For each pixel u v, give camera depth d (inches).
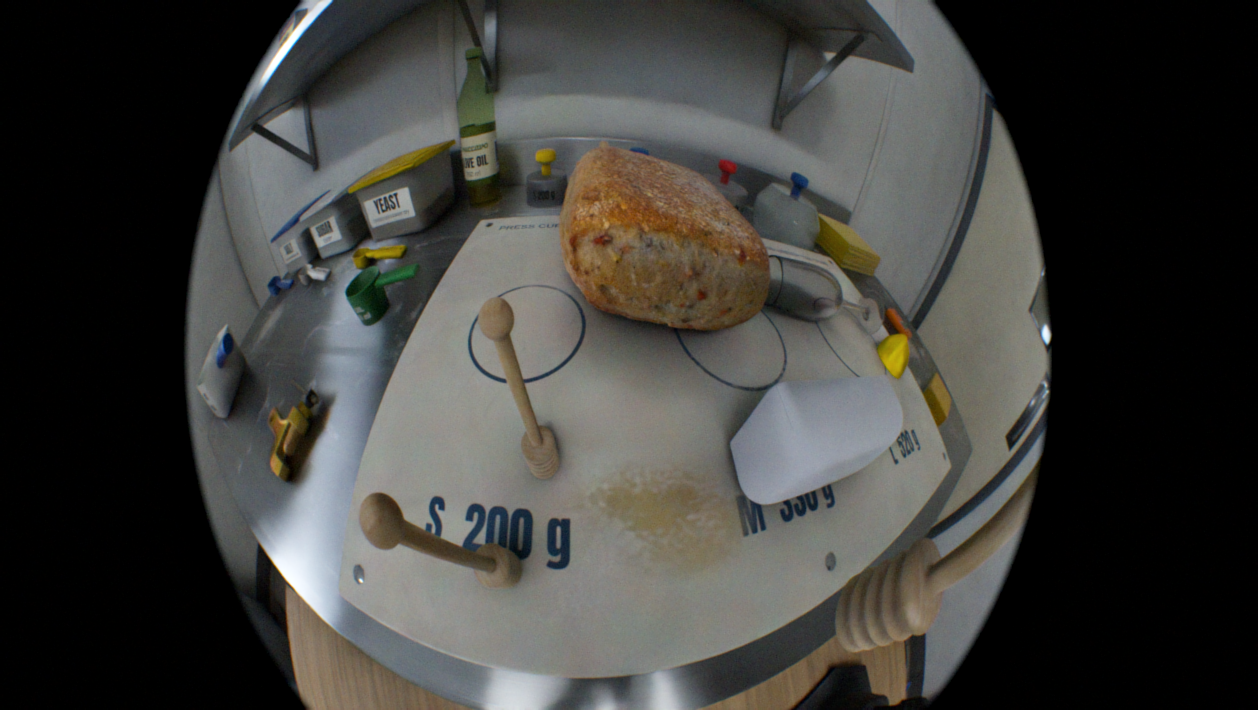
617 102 16.95
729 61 14.10
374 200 11.69
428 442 5.98
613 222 5.29
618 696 3.28
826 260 16.64
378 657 2.24
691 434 7.02
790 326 10.48
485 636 3.49
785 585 4.43
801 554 4.87
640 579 4.73
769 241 16.29
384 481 4.99
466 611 3.73
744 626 3.94
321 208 9.90
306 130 8.23
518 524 5.18
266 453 3.54
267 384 5.30
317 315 8.96
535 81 15.05
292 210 13.04
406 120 14.12
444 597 3.78
